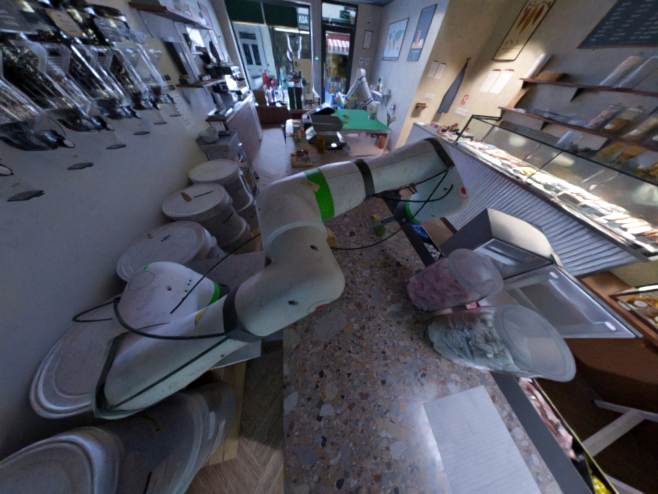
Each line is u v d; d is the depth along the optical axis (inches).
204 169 49.87
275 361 42.64
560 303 34.29
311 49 151.16
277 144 143.62
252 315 7.26
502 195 56.98
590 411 38.93
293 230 8.59
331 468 11.36
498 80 92.77
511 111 85.35
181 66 46.99
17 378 16.59
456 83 108.13
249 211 62.89
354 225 29.00
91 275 23.94
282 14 129.68
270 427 34.55
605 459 33.59
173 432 21.03
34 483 12.67
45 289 19.37
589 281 41.49
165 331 8.79
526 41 78.26
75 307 21.78
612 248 35.90
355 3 129.25
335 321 18.32
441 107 120.40
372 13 135.43
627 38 53.49
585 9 60.84
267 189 10.68
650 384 33.43
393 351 16.68
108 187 27.51
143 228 33.03
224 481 29.32
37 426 17.33
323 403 13.71
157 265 13.09
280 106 170.36
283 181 10.88
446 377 15.41
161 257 28.34
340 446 12.11
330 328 17.80
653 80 50.51
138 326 10.08
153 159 37.07
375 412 13.52
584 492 11.23
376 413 13.48
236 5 121.49
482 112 104.00
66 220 21.95
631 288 39.76
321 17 133.44
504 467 11.75
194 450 22.78
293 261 7.45
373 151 147.57
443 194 13.70
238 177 52.73
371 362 15.93
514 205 53.95
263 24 131.93
